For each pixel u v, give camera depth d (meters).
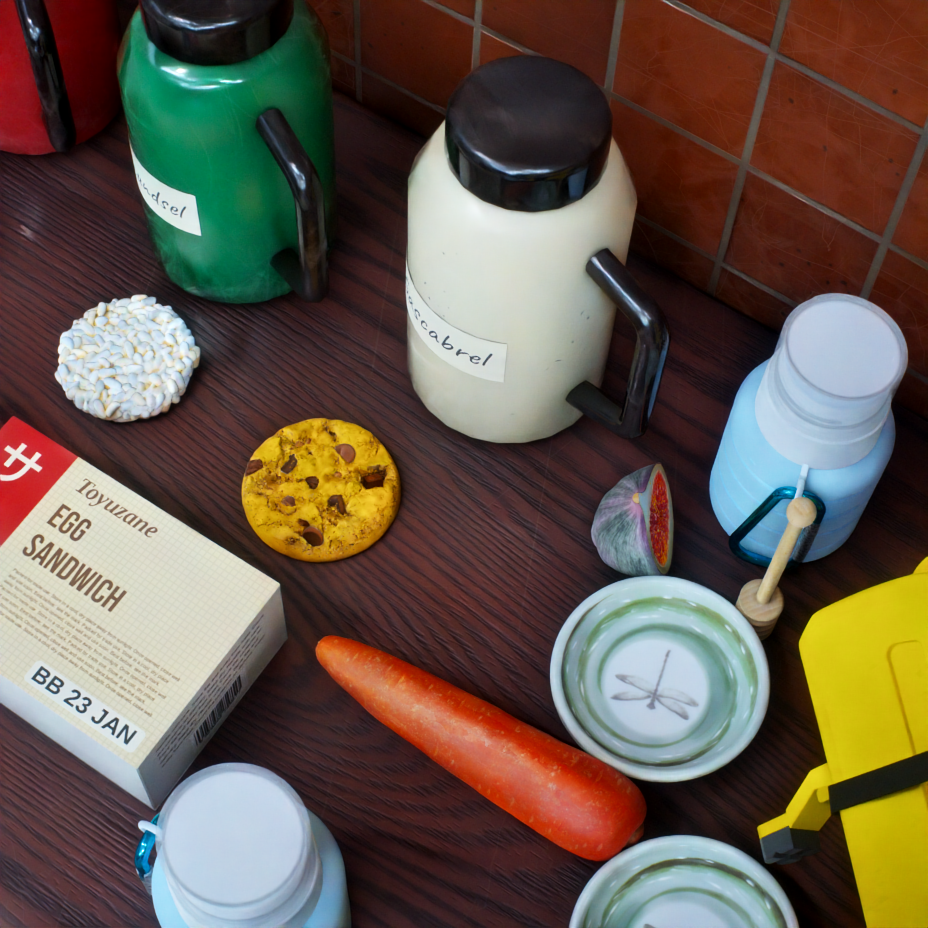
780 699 0.724
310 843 0.586
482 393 0.747
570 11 0.745
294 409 0.795
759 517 0.713
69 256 0.839
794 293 0.798
